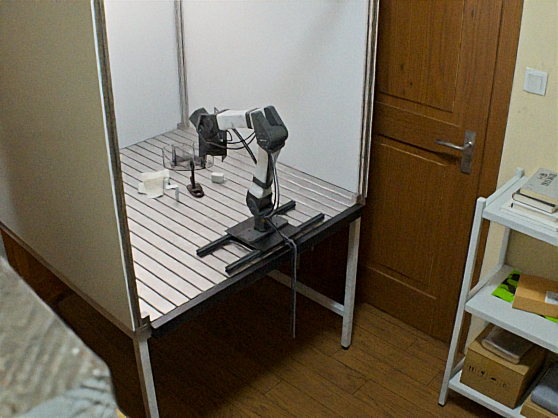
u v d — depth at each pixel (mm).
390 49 2548
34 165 1901
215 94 2948
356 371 2742
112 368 2751
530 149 2260
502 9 2140
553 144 2187
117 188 1589
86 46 1432
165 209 2432
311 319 3066
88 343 2896
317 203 2471
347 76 2363
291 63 2541
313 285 3314
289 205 2422
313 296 2891
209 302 1966
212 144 2278
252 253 2130
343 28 2295
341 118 2458
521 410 2274
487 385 2358
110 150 1534
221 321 3054
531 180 2077
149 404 1968
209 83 2951
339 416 2508
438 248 2743
